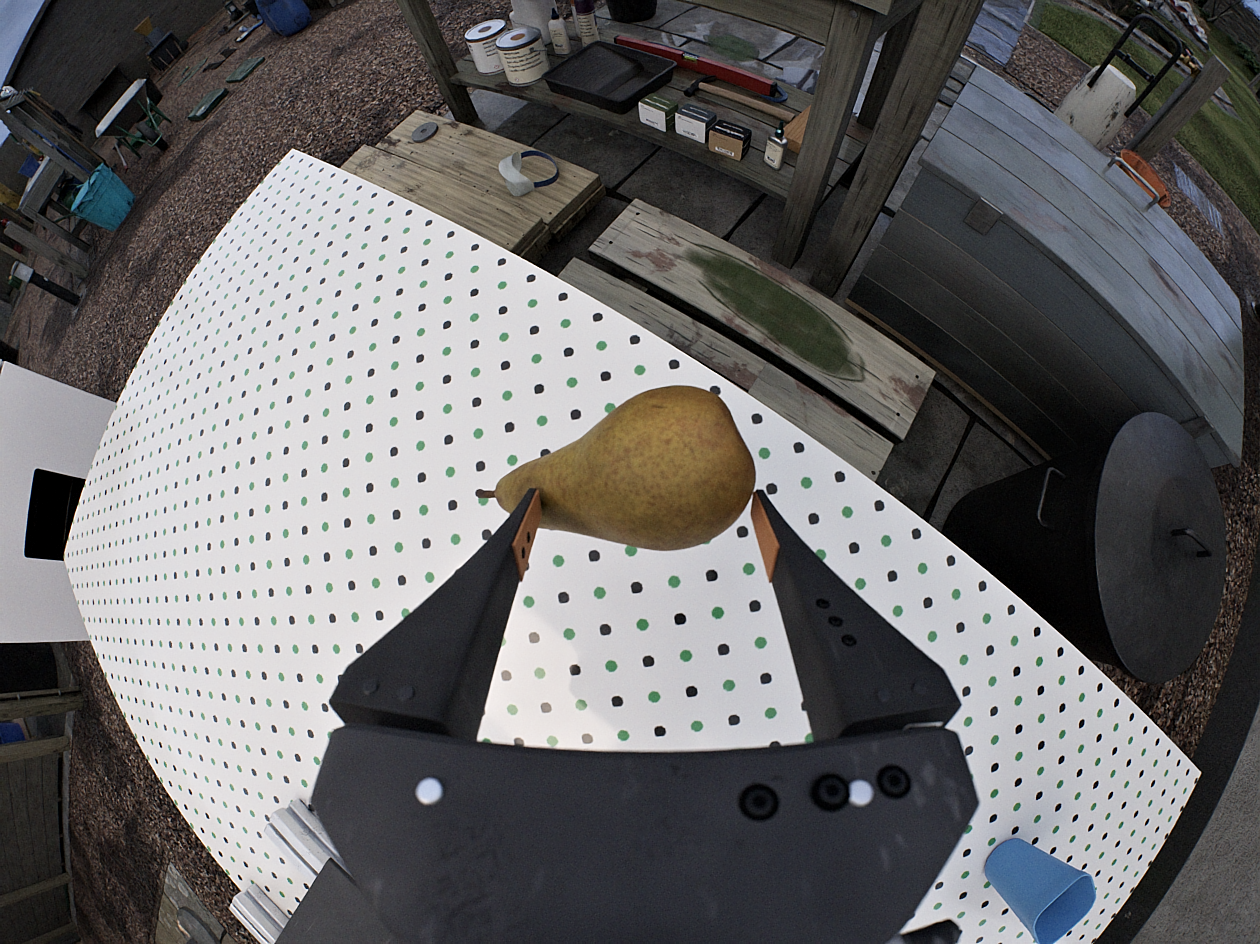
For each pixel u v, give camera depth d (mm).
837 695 104
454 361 376
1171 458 474
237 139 1692
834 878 60
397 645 113
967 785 73
